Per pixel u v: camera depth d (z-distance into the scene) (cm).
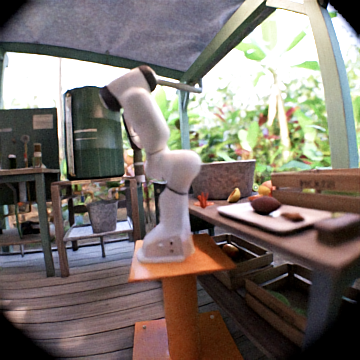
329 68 80.0
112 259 177.3
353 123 78.7
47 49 205.5
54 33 183.3
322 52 81.7
